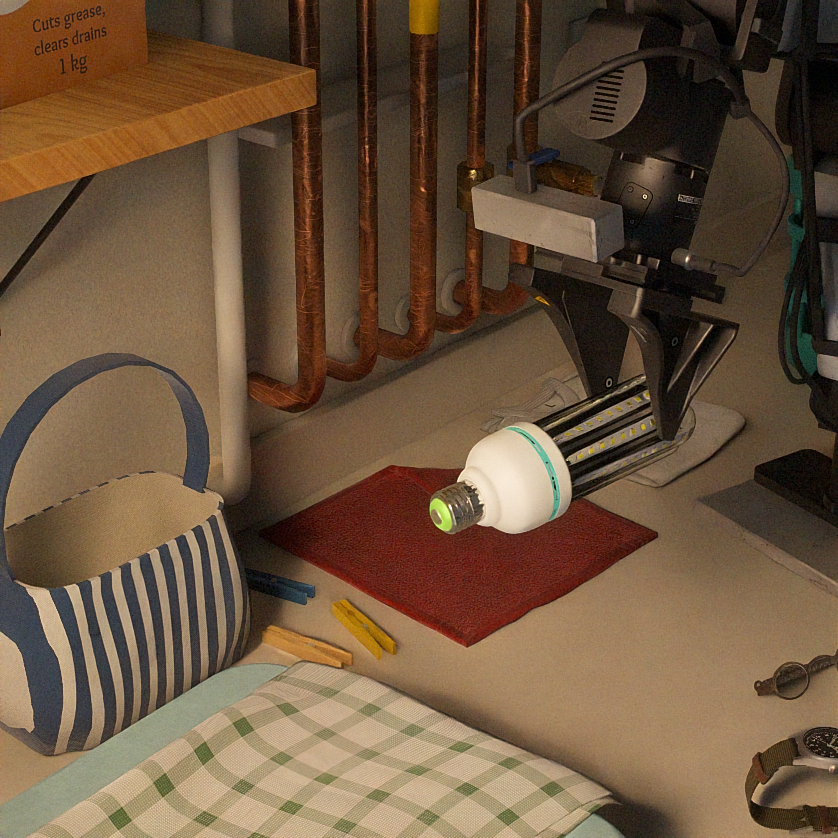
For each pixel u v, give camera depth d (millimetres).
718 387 1744
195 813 1029
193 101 1011
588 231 962
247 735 1089
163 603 1216
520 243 1562
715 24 1021
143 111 994
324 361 1400
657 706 1274
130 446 1389
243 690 1143
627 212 1036
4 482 1144
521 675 1308
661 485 1553
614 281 1009
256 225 1424
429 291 1476
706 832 1151
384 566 1436
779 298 1944
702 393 1732
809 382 1374
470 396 1685
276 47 1384
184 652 1245
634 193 1035
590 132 979
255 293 1446
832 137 1242
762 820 1155
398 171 1537
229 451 1411
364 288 1425
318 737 1094
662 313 1028
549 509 1049
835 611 1386
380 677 1305
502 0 1577
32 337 1283
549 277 1060
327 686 1141
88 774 1066
